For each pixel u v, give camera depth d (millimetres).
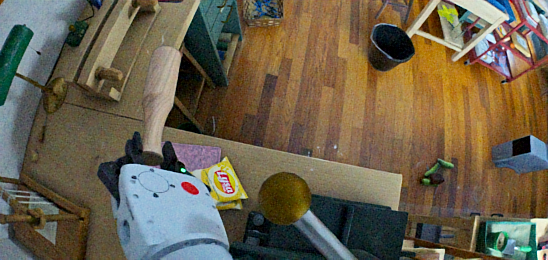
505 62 1661
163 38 762
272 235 473
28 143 674
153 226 162
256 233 474
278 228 477
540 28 994
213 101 1663
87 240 600
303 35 1792
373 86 1695
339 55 1752
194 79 1675
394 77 1716
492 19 1141
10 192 584
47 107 689
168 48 360
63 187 639
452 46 1621
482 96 1698
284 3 1872
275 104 1657
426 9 1373
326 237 183
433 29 1852
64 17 731
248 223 590
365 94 1679
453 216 1460
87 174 652
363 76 1713
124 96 713
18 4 465
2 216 289
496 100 1693
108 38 622
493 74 1762
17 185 627
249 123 1626
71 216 548
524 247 609
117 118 695
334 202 489
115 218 180
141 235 152
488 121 1640
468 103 1677
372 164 1561
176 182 228
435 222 993
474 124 1632
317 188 649
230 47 1663
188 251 149
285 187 181
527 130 1623
